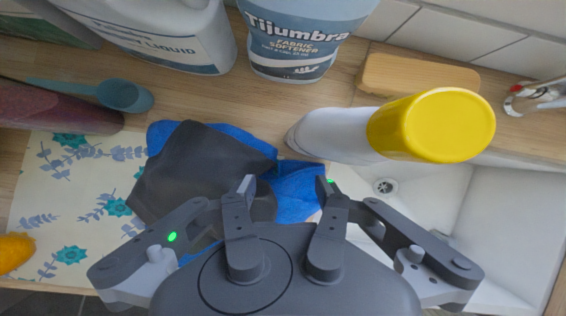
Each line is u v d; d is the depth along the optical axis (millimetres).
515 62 294
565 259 402
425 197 611
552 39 244
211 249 76
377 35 288
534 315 409
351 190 589
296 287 60
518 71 316
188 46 197
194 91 286
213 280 62
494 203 537
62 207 278
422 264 74
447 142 70
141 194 259
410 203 608
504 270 477
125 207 285
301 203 264
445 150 70
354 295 57
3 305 695
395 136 72
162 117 284
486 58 297
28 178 272
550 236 423
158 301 56
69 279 285
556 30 234
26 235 276
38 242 278
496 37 252
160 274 70
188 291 58
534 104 293
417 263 75
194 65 244
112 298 66
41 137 271
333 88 303
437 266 69
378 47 305
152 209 257
